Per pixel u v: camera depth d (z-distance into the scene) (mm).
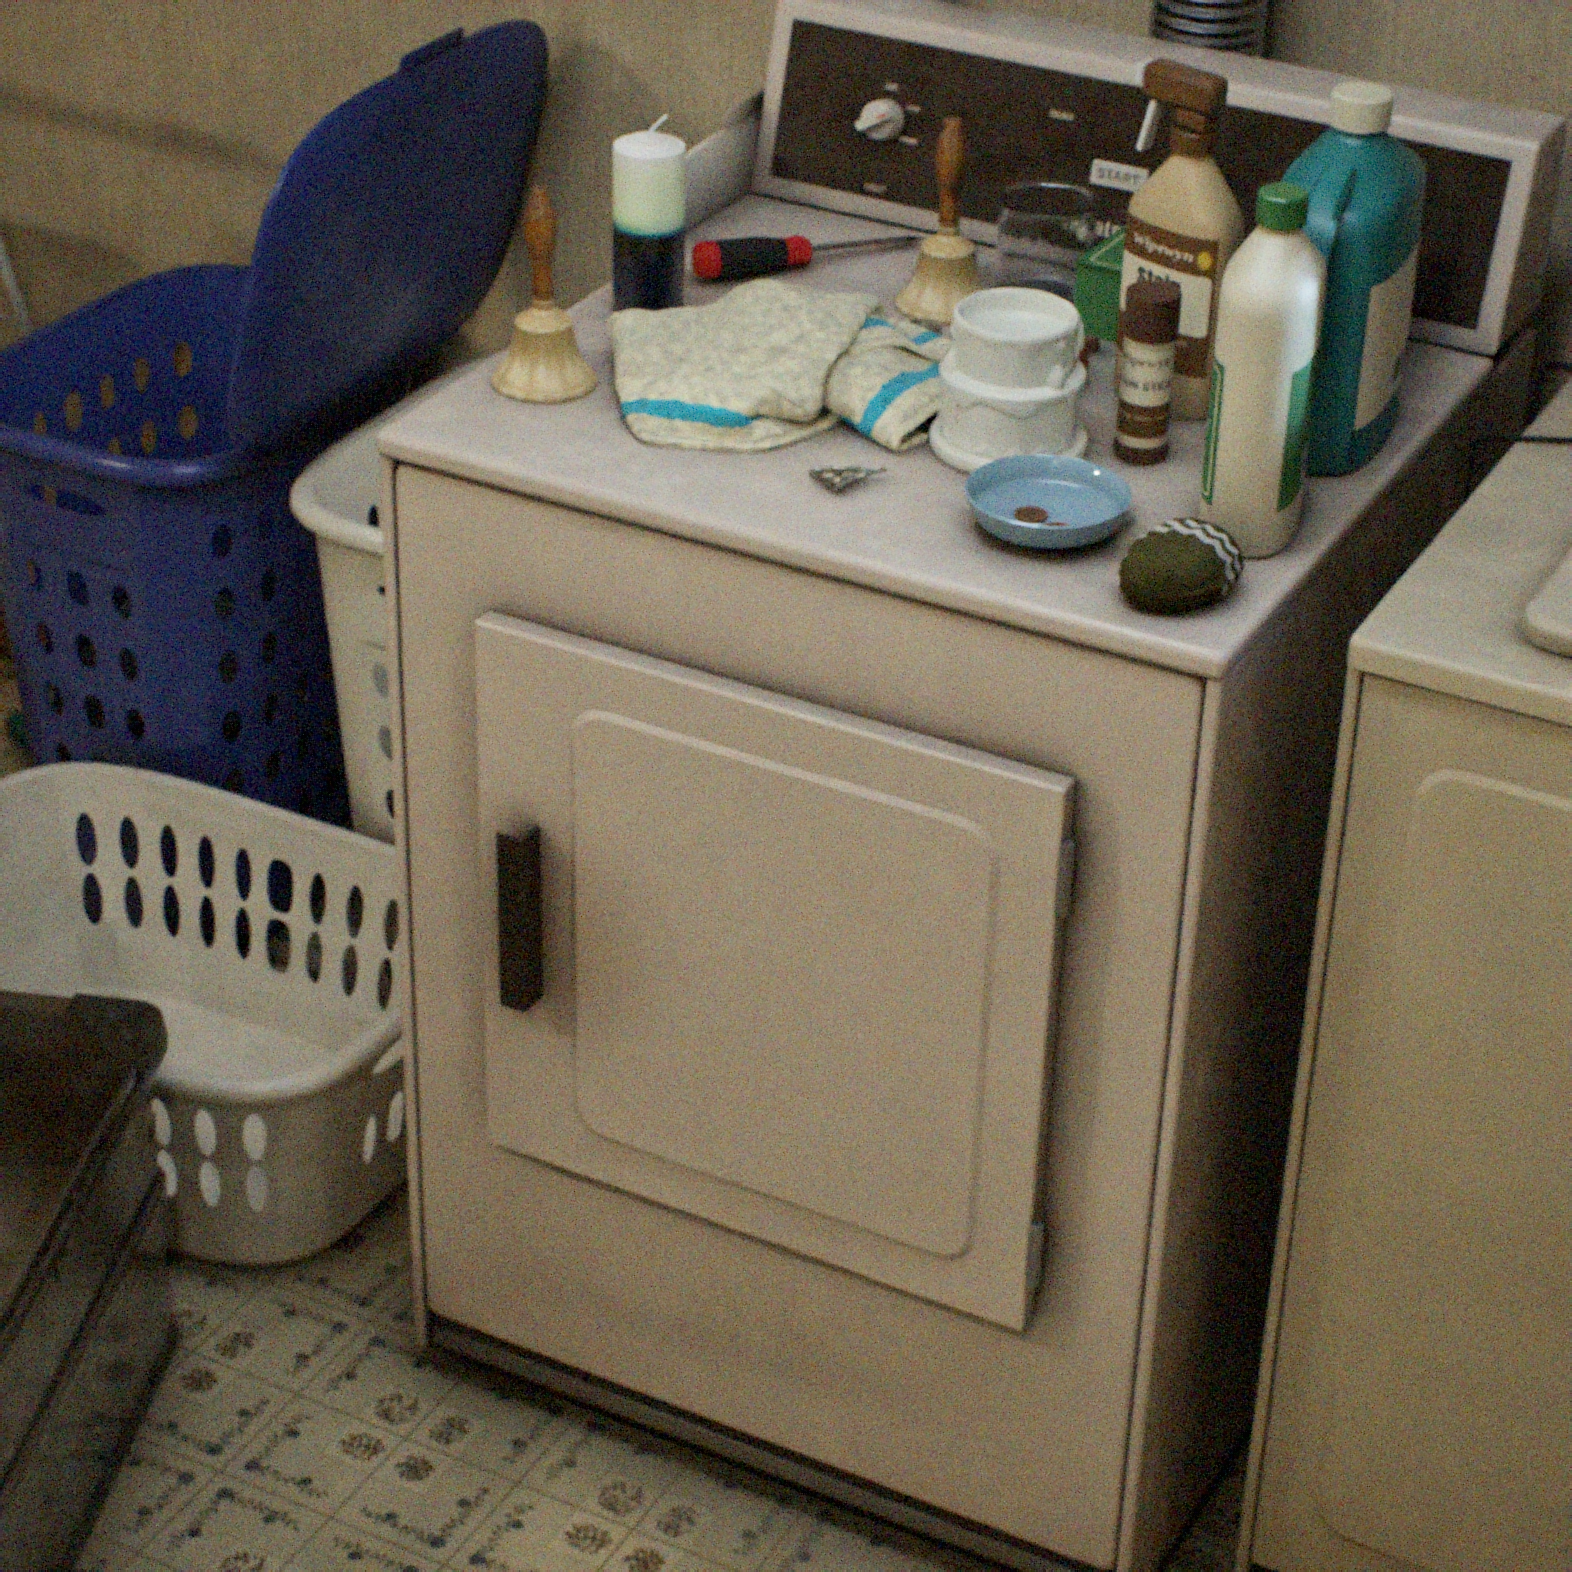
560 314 2623
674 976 2644
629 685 2537
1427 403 2664
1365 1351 2607
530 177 3456
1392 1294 2569
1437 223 2744
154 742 3442
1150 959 2451
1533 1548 2615
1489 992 2406
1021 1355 2687
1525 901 2359
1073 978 2492
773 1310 2798
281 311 3103
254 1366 3047
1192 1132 2556
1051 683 2384
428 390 3401
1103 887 2442
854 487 2510
